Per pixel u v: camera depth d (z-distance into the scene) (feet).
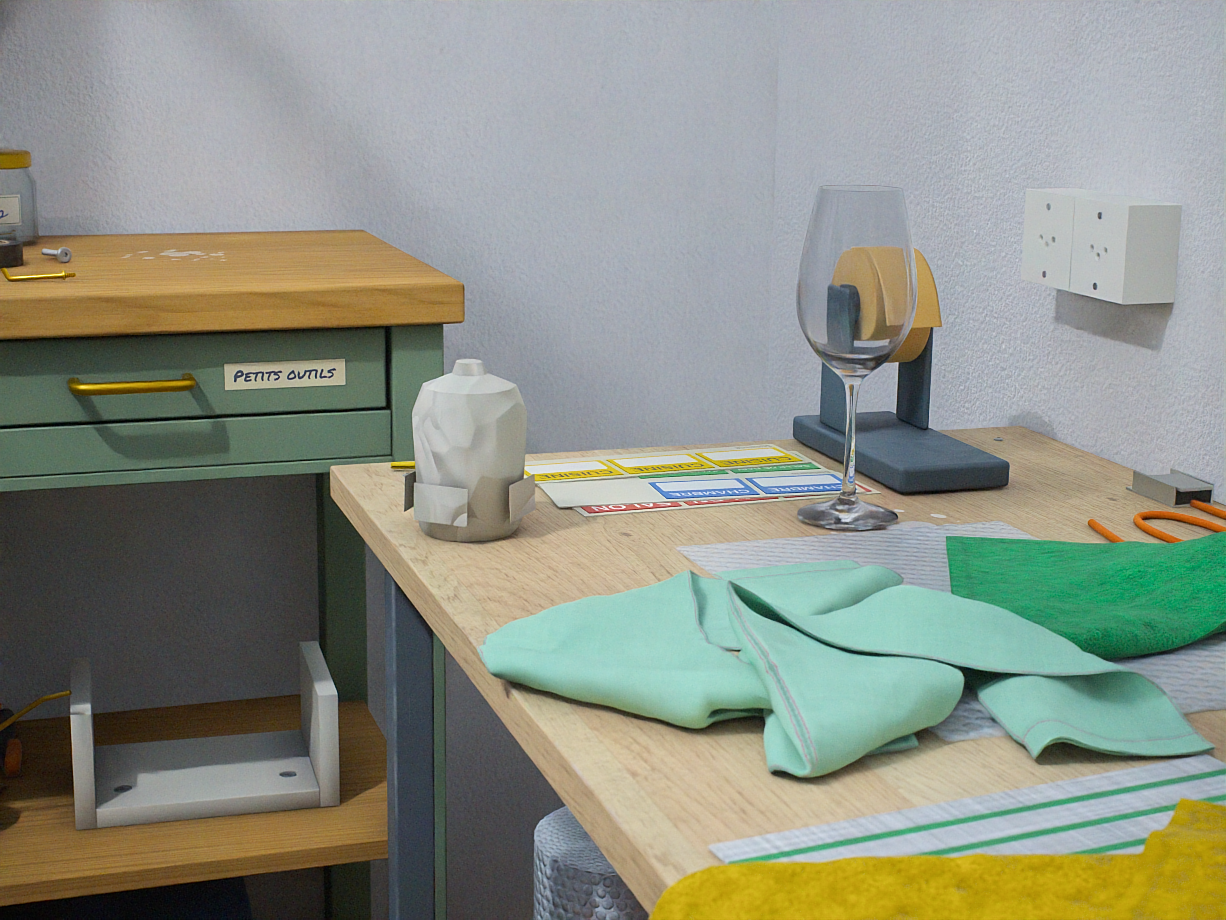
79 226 6.337
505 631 3.400
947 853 2.577
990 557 3.968
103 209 6.349
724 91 6.941
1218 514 4.407
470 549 4.061
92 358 5.059
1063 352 5.247
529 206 6.804
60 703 6.655
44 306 4.930
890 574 3.727
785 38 6.911
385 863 7.168
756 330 7.181
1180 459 4.760
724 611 3.619
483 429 4.046
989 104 5.554
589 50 6.752
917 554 4.069
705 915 2.345
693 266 7.047
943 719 3.004
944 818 2.691
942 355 5.911
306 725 6.135
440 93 6.619
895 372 6.224
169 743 6.170
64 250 5.558
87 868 5.393
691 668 3.175
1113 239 4.718
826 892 2.368
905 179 6.081
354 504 4.513
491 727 7.186
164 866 5.421
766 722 3.039
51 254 5.604
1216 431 4.614
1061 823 2.680
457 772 7.182
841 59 6.478
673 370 7.110
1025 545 4.065
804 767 2.845
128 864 5.422
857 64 6.363
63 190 6.297
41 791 5.925
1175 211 4.691
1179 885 2.341
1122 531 4.280
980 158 5.621
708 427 7.204
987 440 5.211
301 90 6.469
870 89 6.282
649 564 3.966
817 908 2.337
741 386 7.211
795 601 3.552
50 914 6.423
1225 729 3.071
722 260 7.078
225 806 5.748
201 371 5.156
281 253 5.871
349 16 6.467
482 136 6.697
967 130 5.685
